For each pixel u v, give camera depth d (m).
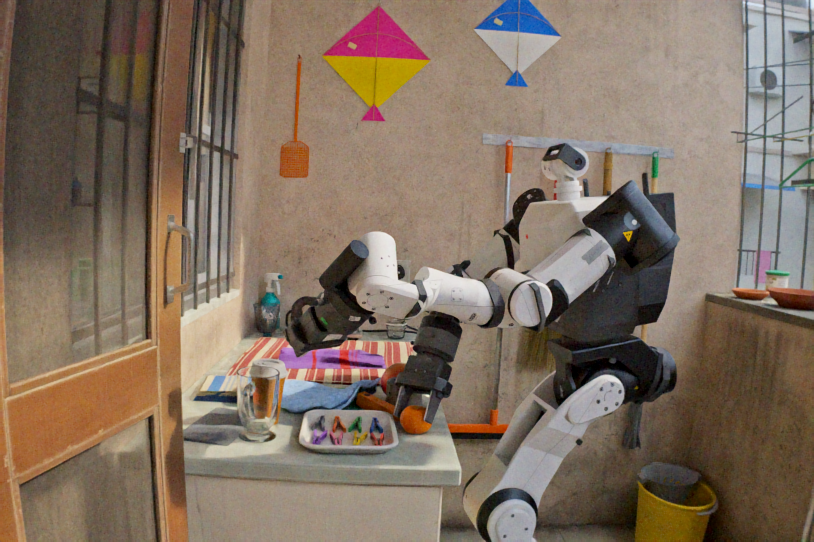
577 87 2.211
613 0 2.186
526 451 1.301
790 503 1.674
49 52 0.603
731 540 1.975
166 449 0.882
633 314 1.265
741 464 1.975
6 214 0.565
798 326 1.724
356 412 1.238
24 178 0.587
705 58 2.221
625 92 2.220
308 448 1.048
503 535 1.256
